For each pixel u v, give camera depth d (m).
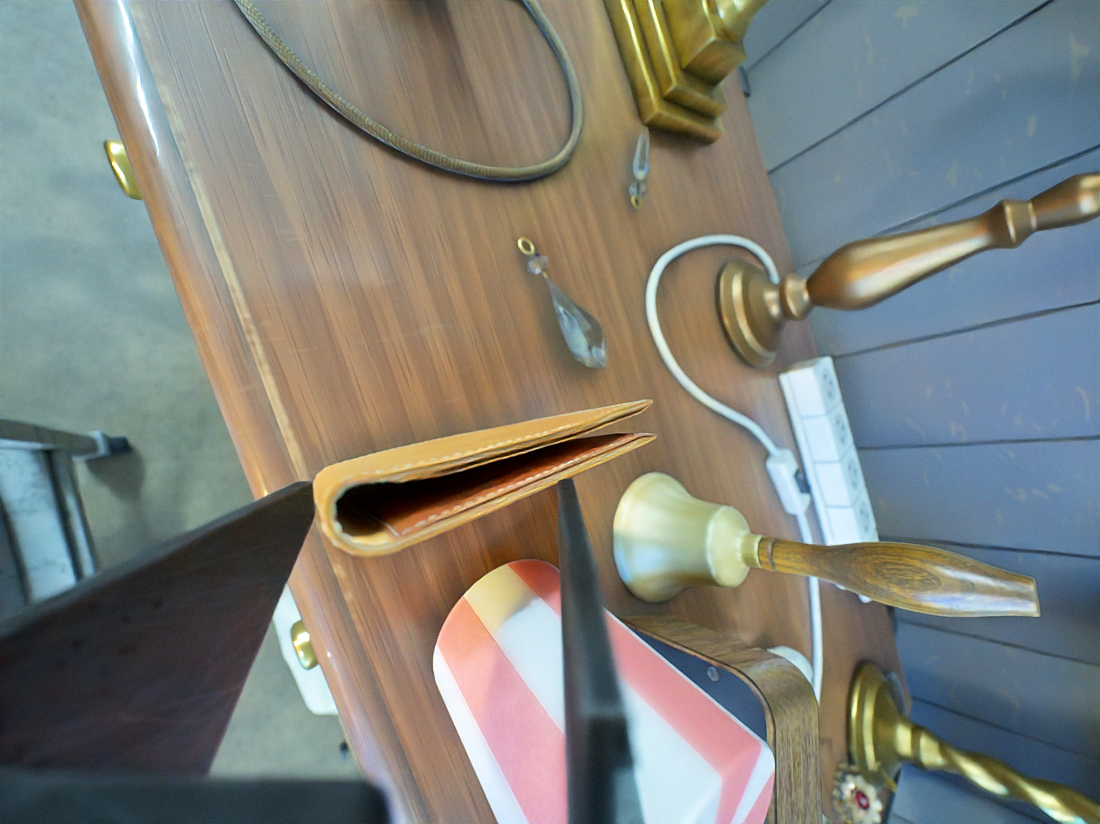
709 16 0.274
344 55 0.171
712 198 0.362
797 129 0.518
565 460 0.112
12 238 0.603
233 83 0.144
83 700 0.051
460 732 0.126
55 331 0.618
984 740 0.552
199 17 0.140
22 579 0.436
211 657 0.071
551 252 0.229
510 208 0.215
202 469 0.704
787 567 0.177
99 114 0.684
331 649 0.143
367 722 0.145
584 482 0.219
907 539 0.560
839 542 0.391
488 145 0.212
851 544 0.161
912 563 0.139
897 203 0.465
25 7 0.643
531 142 0.232
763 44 0.518
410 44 0.192
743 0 0.268
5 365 0.582
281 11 0.157
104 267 0.663
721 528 0.198
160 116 0.133
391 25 0.187
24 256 0.609
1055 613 0.459
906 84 0.430
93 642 0.052
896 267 0.260
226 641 0.075
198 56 0.138
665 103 0.304
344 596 0.142
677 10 0.288
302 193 0.153
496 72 0.223
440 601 0.163
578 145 0.258
